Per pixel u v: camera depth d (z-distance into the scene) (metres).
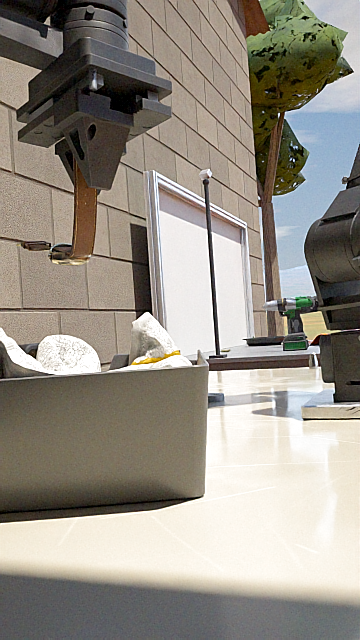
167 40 3.199
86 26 0.437
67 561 0.265
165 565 0.253
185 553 0.265
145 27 2.931
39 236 1.968
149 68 0.444
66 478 0.336
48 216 2.025
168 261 2.757
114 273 2.443
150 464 0.336
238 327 3.816
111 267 2.422
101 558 0.266
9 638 0.200
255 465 0.420
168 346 0.540
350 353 0.599
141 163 2.772
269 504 0.328
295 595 0.217
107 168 0.442
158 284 2.548
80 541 0.290
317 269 0.625
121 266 2.506
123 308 2.495
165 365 0.425
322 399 0.634
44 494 0.339
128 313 2.535
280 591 0.221
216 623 0.200
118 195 2.528
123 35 0.453
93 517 0.326
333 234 0.600
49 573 0.253
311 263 0.626
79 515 0.332
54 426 0.323
